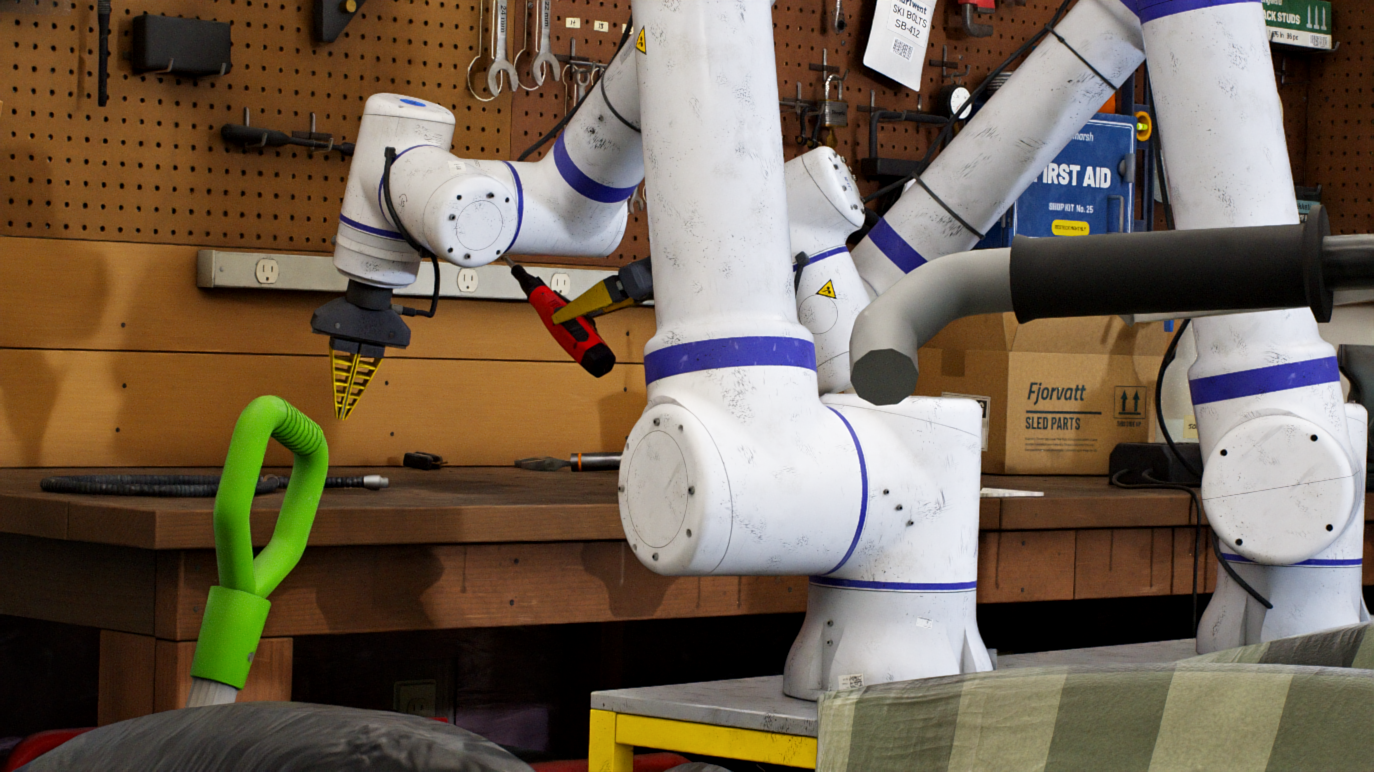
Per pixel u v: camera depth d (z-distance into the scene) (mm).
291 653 3440
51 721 4091
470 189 3660
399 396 4433
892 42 4994
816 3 4941
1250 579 3859
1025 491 4243
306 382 4327
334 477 3788
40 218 4042
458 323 4497
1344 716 973
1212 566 4488
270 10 4265
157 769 905
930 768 1059
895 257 3937
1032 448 4846
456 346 4497
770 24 3294
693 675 4834
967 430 3282
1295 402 3673
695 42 3243
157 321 4165
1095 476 4929
